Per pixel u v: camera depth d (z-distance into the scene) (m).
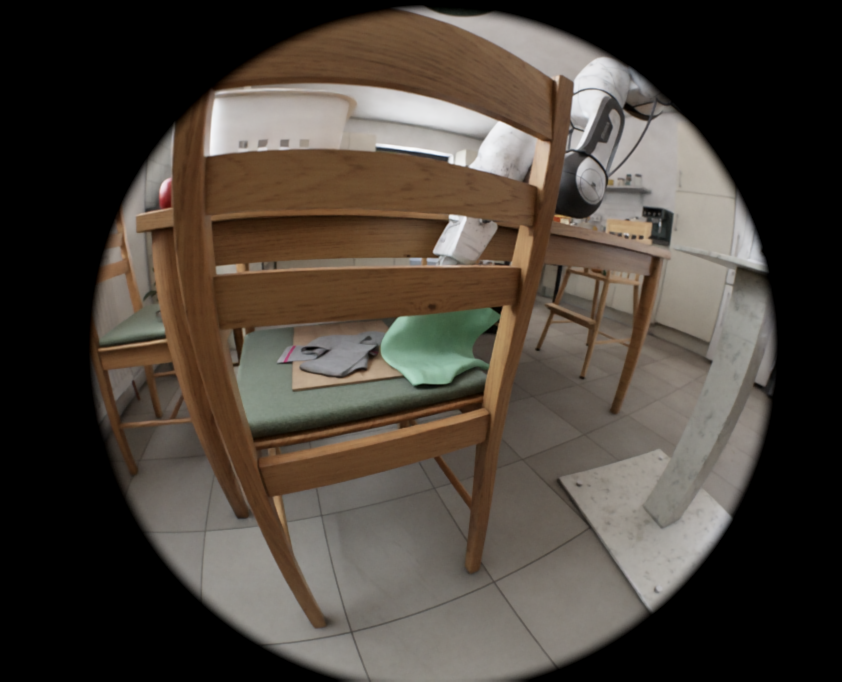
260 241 0.478
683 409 1.280
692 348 2.173
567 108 0.267
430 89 0.195
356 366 0.469
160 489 0.651
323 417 0.370
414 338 0.528
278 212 0.441
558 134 0.280
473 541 0.554
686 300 2.134
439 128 4.352
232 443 0.280
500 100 0.229
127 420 0.888
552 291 3.768
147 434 0.852
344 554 0.613
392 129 4.149
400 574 0.580
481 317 0.547
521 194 0.306
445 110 3.553
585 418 1.218
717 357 0.536
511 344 0.403
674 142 2.223
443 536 0.688
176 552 0.490
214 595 0.428
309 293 0.252
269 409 0.360
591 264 0.837
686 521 0.643
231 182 0.184
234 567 0.513
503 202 0.296
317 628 0.429
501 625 0.465
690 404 1.326
